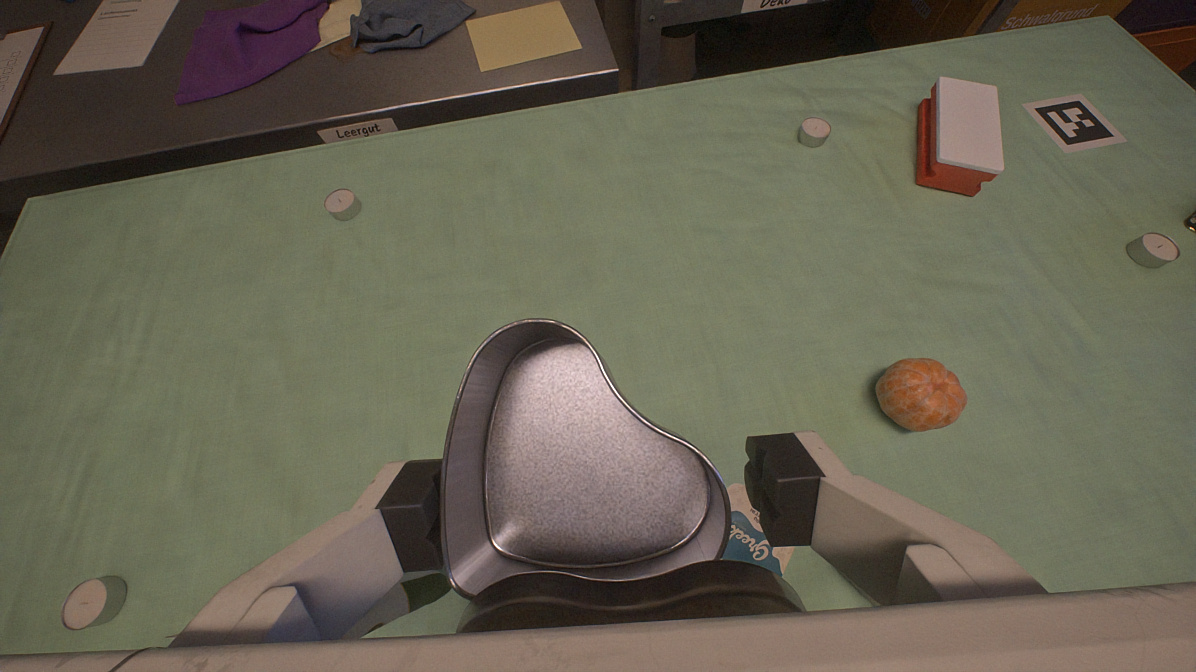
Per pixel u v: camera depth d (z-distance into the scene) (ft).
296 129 1.935
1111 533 1.171
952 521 0.211
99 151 1.889
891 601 0.232
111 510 1.273
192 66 2.100
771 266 1.556
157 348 1.492
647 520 0.339
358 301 1.546
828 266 1.549
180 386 1.431
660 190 1.716
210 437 1.357
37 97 2.061
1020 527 1.185
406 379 1.418
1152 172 1.686
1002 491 1.225
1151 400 1.317
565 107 1.929
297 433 1.354
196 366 1.460
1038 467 1.248
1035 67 1.956
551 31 2.132
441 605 1.150
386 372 1.430
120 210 1.760
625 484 0.346
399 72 2.044
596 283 1.548
